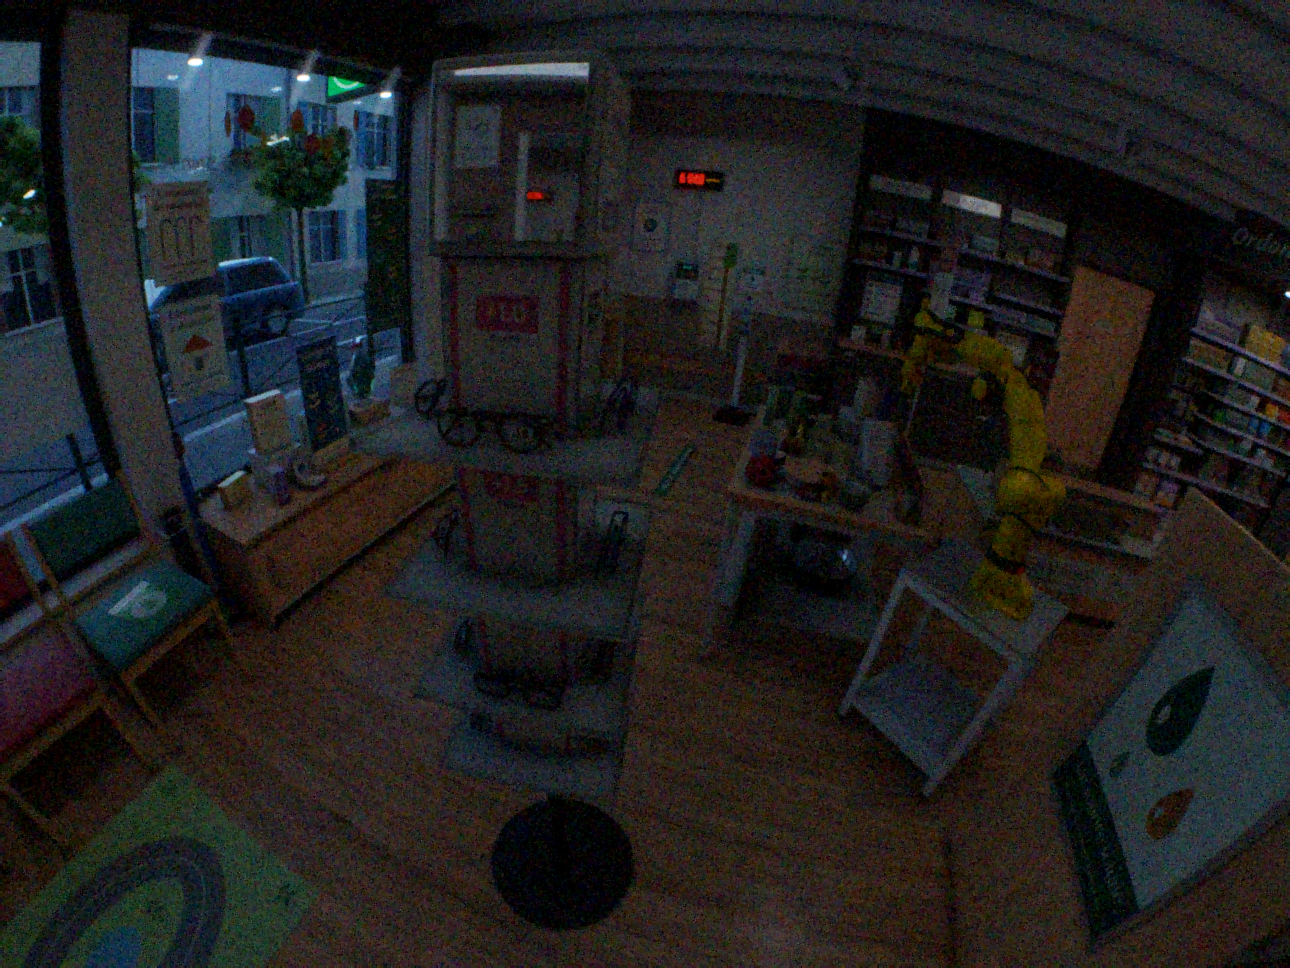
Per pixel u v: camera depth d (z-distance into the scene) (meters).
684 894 1.160
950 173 3.334
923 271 3.735
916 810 1.392
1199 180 1.935
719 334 4.571
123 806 0.957
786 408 2.323
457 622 0.812
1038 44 1.561
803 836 1.330
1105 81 1.603
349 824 1.187
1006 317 3.493
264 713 1.448
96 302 1.079
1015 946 0.745
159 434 1.447
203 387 1.674
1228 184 1.832
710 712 1.769
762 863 1.251
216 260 1.570
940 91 2.374
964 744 1.281
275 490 1.804
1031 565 2.221
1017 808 0.999
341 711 1.543
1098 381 3.606
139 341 1.282
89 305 1.057
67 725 0.819
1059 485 1.172
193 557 1.665
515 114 0.381
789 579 2.075
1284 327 2.543
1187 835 0.465
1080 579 2.151
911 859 1.235
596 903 1.109
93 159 0.893
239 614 1.815
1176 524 0.721
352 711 1.554
